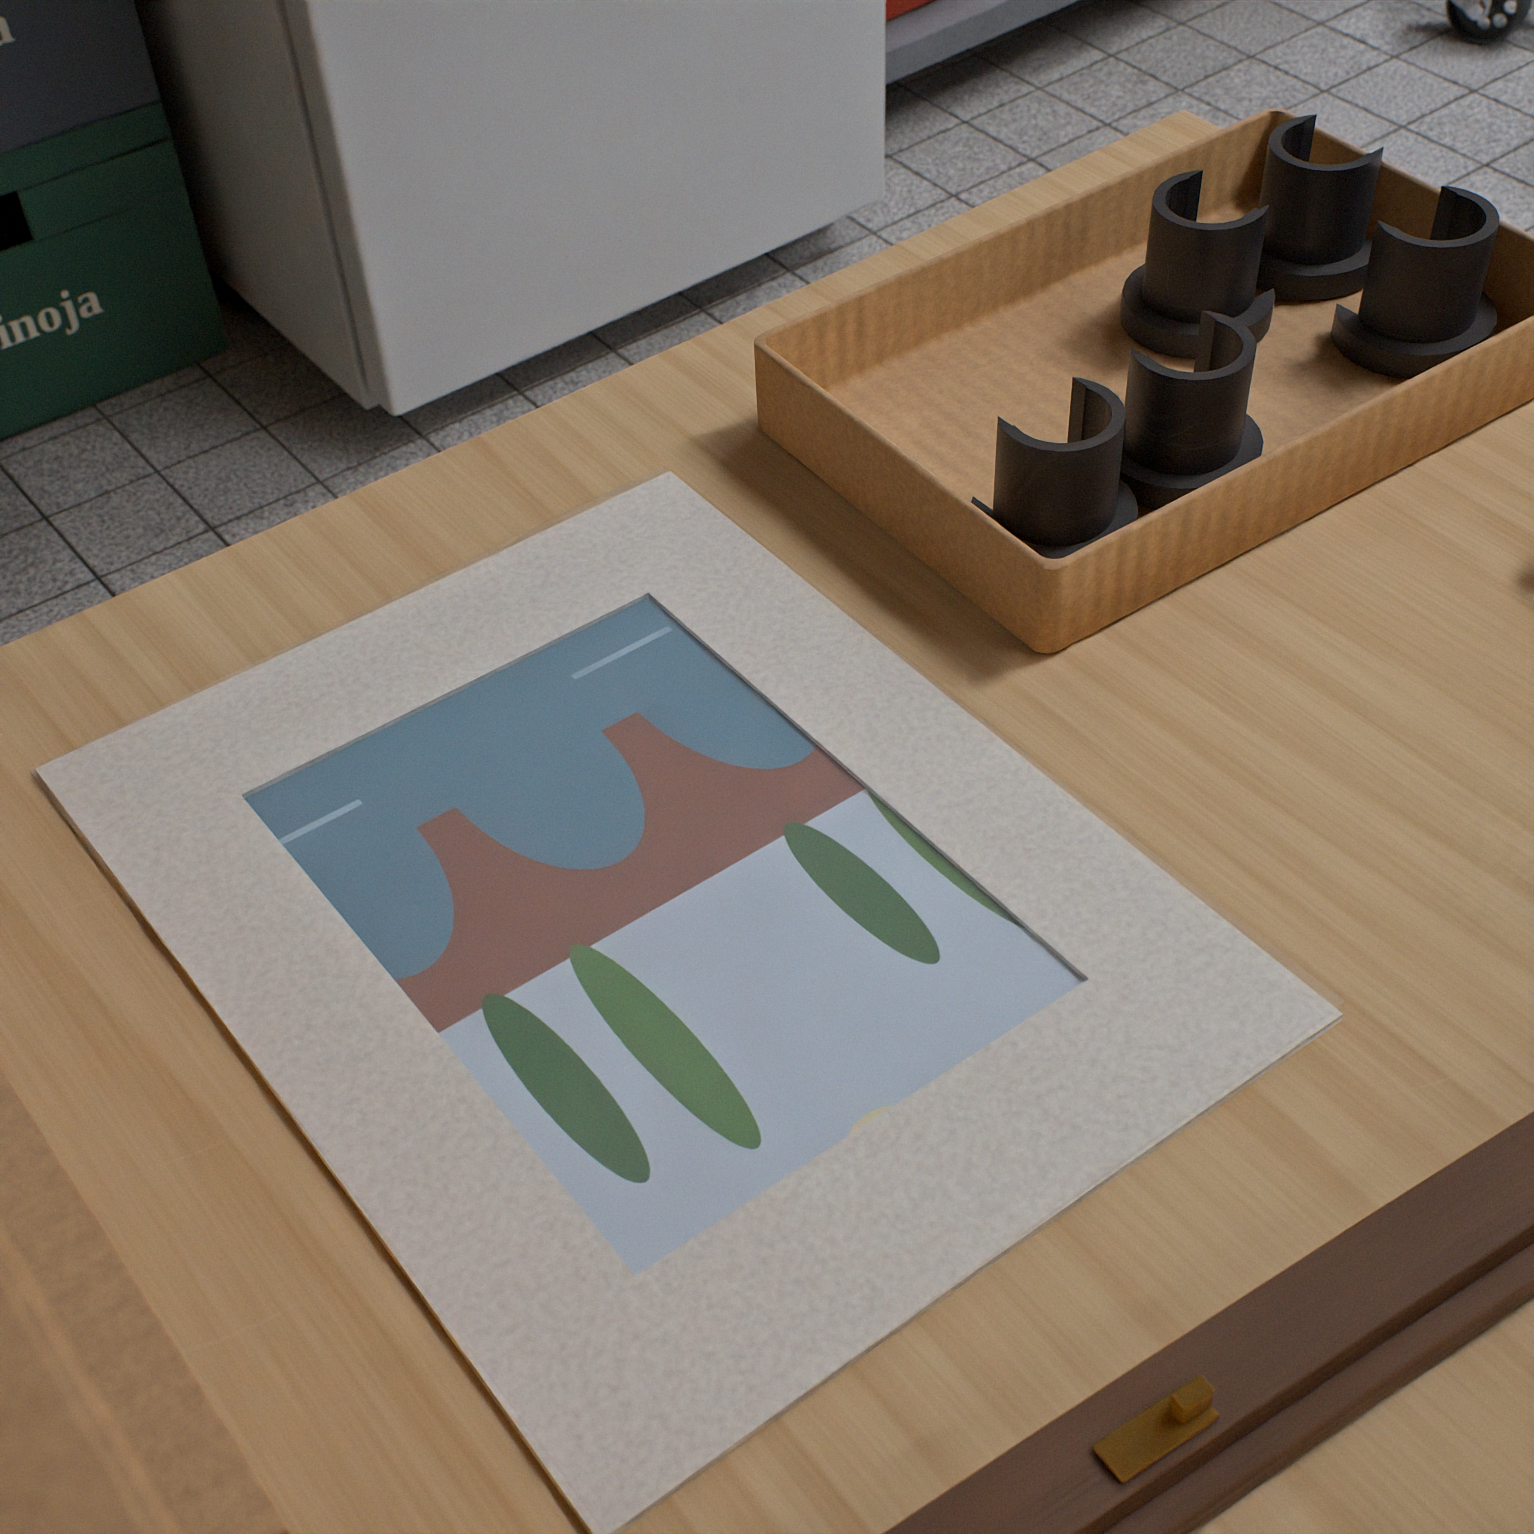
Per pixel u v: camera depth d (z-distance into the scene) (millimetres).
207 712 530
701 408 616
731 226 1928
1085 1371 395
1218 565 554
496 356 1845
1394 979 456
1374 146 2152
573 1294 408
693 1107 440
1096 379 612
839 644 538
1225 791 498
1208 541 544
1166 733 513
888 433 599
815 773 508
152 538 1797
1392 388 556
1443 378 563
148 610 562
